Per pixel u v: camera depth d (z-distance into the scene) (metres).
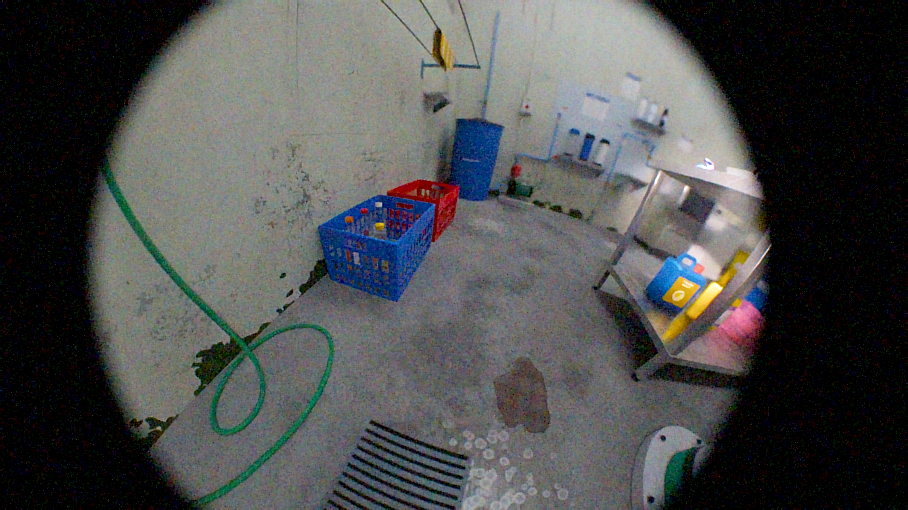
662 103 1.135
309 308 0.715
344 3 0.401
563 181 2.122
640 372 0.492
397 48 0.783
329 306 0.739
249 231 0.479
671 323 0.509
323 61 0.477
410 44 0.862
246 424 0.332
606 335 0.706
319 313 0.703
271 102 0.397
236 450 0.279
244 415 0.355
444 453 0.377
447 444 0.397
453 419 0.453
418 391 0.514
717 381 0.403
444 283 0.932
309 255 0.765
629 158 1.628
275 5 0.244
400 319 0.732
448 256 1.132
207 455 0.239
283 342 0.572
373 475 0.320
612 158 1.722
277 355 0.529
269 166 0.478
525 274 1.056
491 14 1.324
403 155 1.314
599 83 1.362
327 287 0.825
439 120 1.772
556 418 0.443
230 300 0.455
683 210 1.233
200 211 0.326
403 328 0.699
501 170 2.344
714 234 1.136
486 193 2.186
